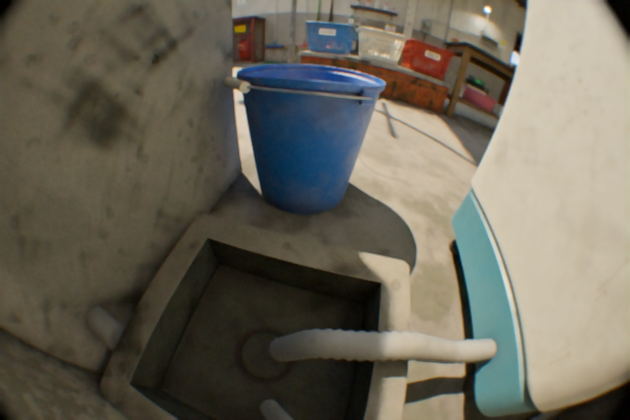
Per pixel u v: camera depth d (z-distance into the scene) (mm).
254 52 3106
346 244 422
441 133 1055
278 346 213
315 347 179
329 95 250
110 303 196
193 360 233
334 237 433
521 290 157
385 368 188
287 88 260
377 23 2574
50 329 84
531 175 168
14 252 53
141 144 222
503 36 1732
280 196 441
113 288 204
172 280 244
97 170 161
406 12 2248
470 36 2095
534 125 153
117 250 212
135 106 189
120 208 210
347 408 203
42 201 90
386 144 795
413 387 225
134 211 237
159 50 182
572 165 94
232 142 475
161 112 239
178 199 336
